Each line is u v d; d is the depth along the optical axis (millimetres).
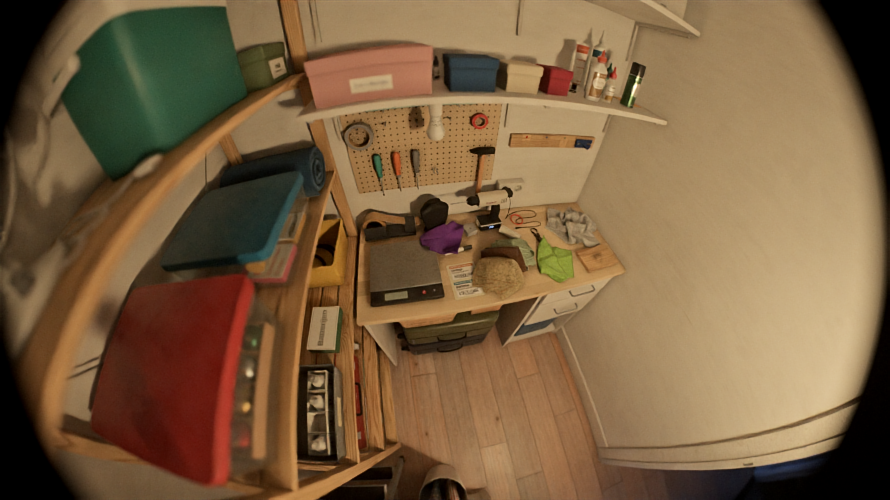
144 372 182
